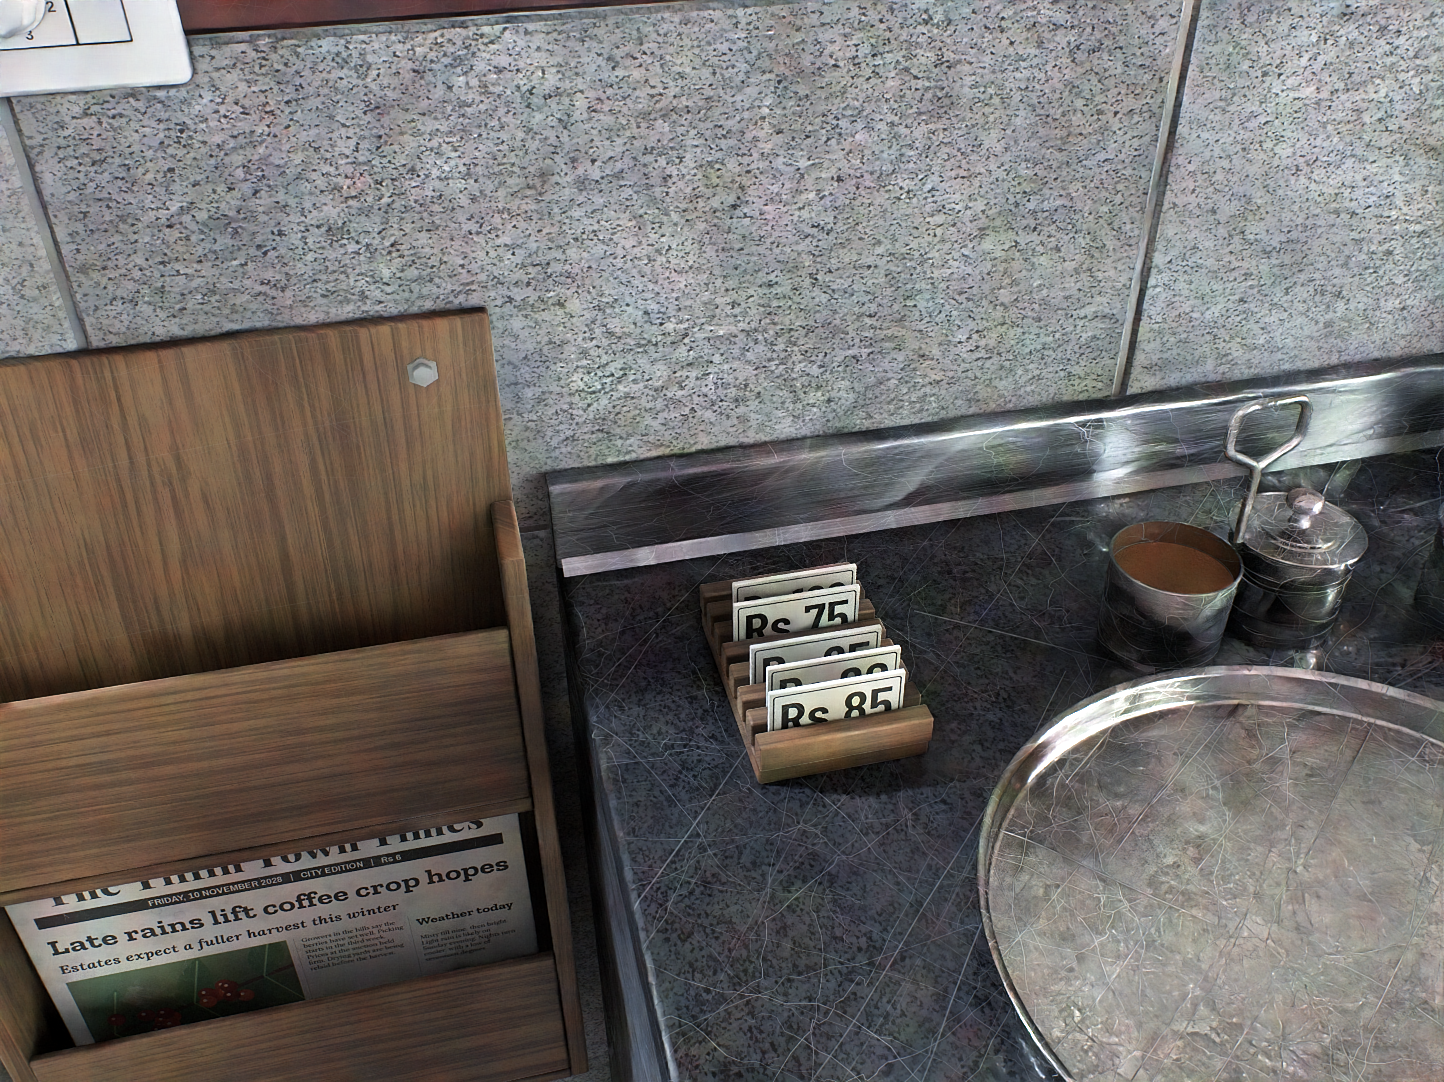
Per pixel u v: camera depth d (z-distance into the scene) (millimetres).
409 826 820
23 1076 867
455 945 956
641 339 748
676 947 570
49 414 678
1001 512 843
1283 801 634
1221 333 844
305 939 915
